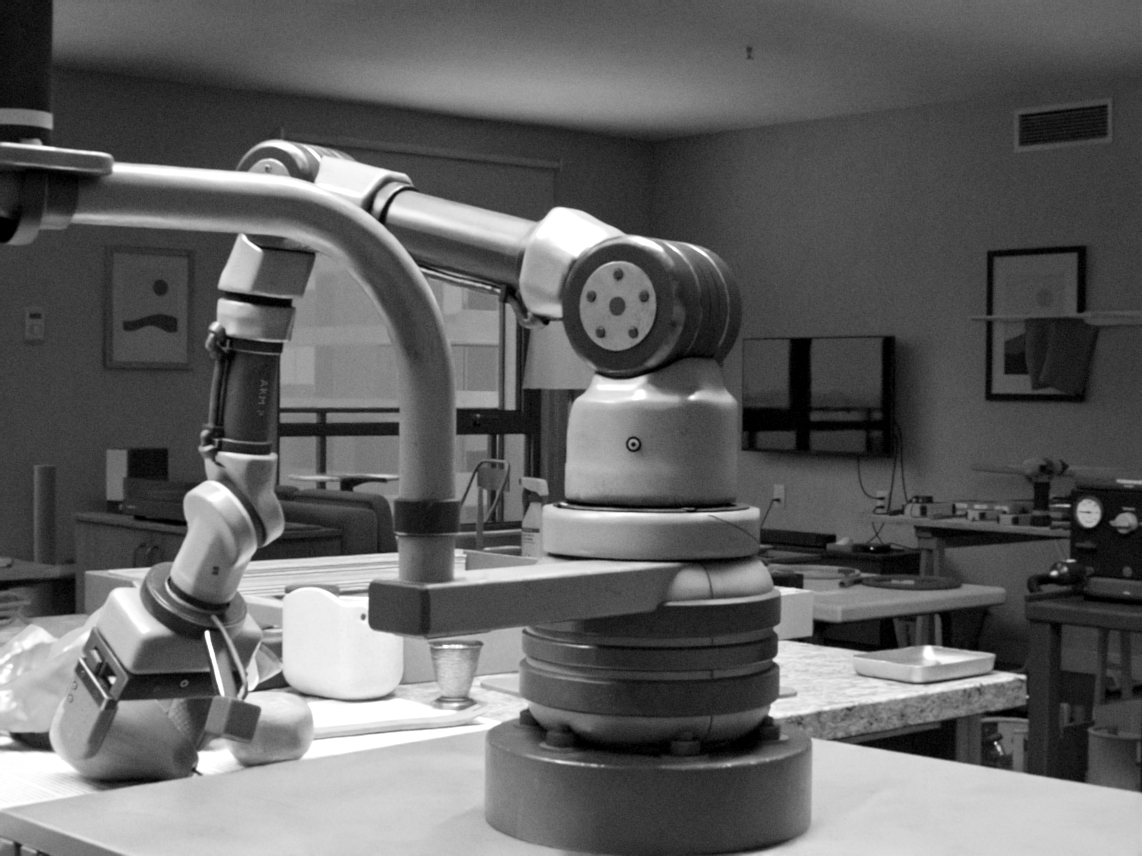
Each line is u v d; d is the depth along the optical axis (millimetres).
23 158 706
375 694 1570
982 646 8258
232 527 1141
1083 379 7700
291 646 1589
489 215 1055
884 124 8680
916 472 8553
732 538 970
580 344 991
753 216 9325
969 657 1781
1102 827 994
